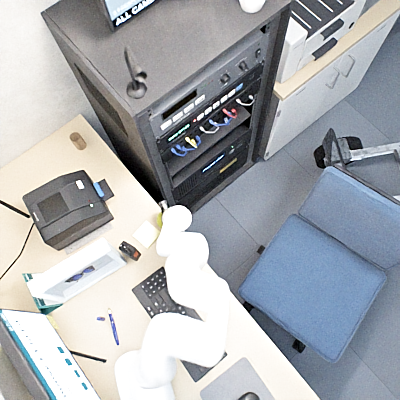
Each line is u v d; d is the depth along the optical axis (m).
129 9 1.043
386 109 2.454
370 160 2.352
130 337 1.378
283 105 1.754
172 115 1.276
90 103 1.644
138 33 1.170
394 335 2.047
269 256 1.732
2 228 1.518
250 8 1.156
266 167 2.360
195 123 1.432
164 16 1.186
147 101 1.097
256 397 1.279
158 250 1.168
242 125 1.876
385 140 2.390
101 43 1.163
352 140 2.129
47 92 1.462
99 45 1.161
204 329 0.877
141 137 1.198
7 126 1.459
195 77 1.244
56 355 1.155
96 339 1.380
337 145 1.893
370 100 2.478
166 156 1.480
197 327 0.872
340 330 1.622
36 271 1.462
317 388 1.981
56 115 1.584
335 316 1.635
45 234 1.349
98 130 1.846
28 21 1.204
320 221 1.681
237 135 1.861
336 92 2.184
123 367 1.059
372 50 2.033
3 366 1.203
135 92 1.094
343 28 1.680
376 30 1.832
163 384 0.894
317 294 1.673
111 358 1.359
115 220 1.513
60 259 1.473
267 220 2.257
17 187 1.569
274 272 1.705
